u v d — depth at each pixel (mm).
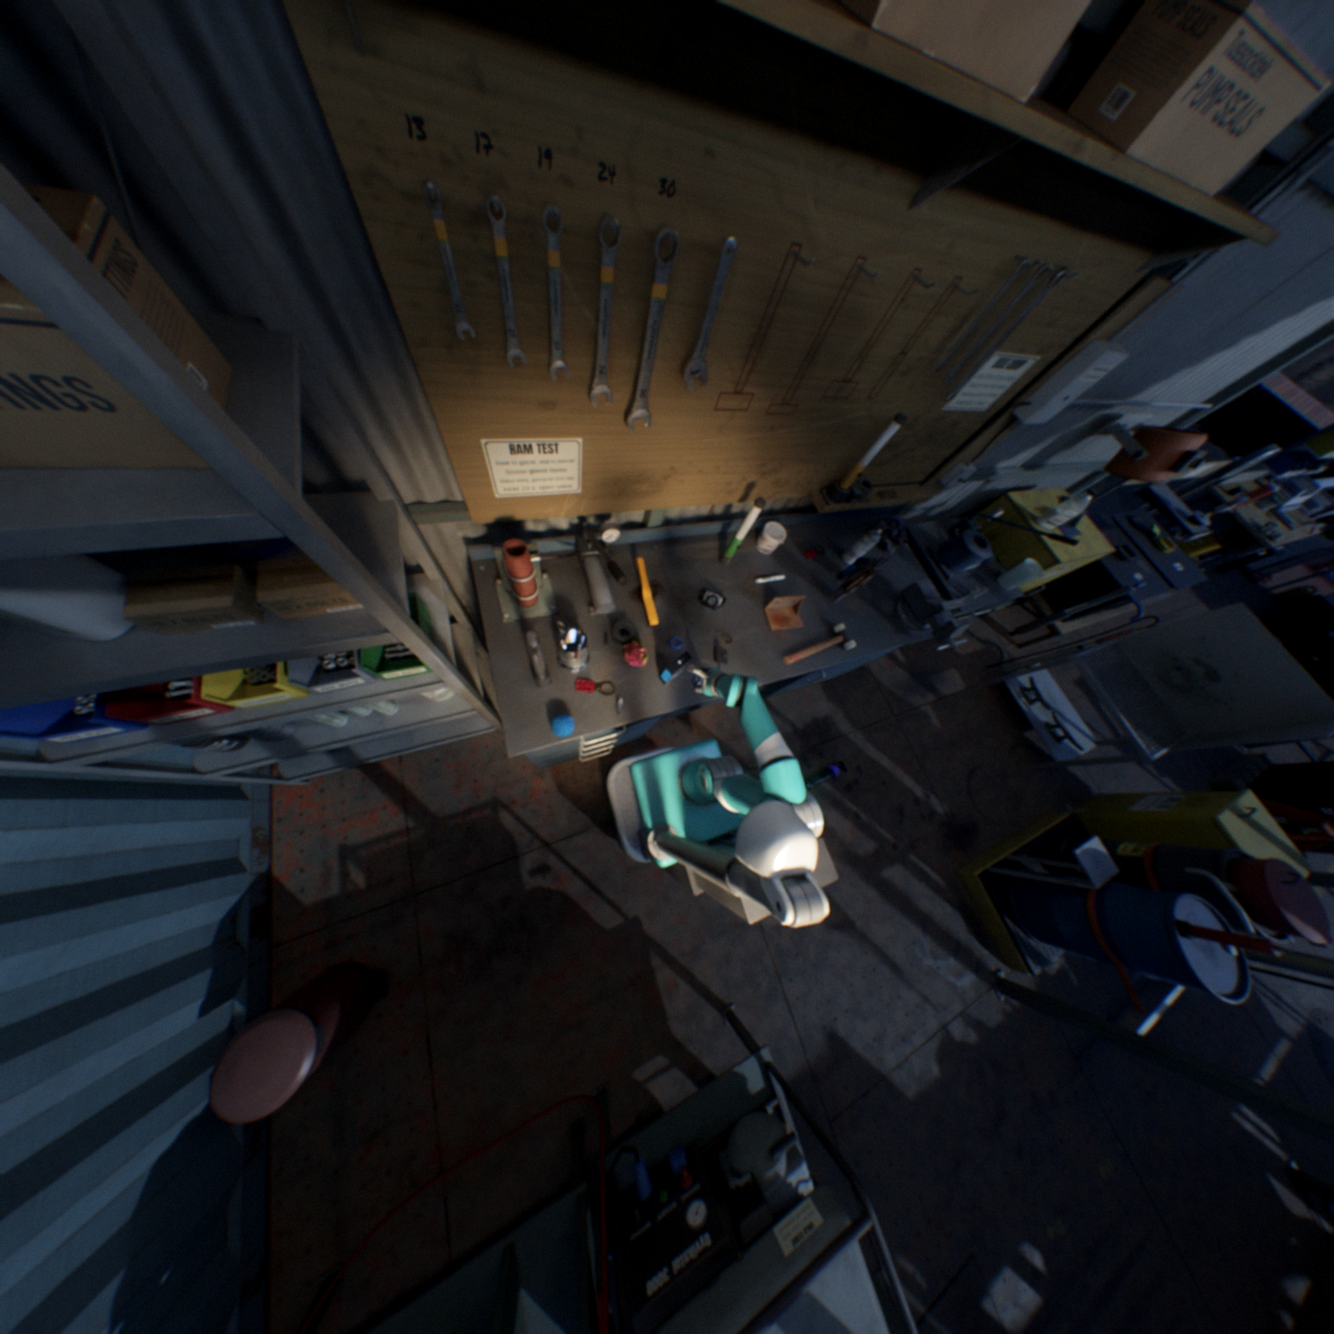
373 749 1561
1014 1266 1523
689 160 530
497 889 1593
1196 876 1684
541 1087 1394
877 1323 812
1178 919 1482
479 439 808
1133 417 1700
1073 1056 1898
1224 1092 1260
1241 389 1818
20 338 312
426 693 1260
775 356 847
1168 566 2709
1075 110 599
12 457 385
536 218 535
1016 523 1991
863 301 795
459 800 1685
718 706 2176
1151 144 569
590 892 1669
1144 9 525
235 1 389
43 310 255
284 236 535
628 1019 1531
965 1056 1778
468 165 474
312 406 730
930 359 995
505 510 1014
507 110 446
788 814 413
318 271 567
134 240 459
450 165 470
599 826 1781
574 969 1551
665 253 617
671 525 1446
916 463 1443
